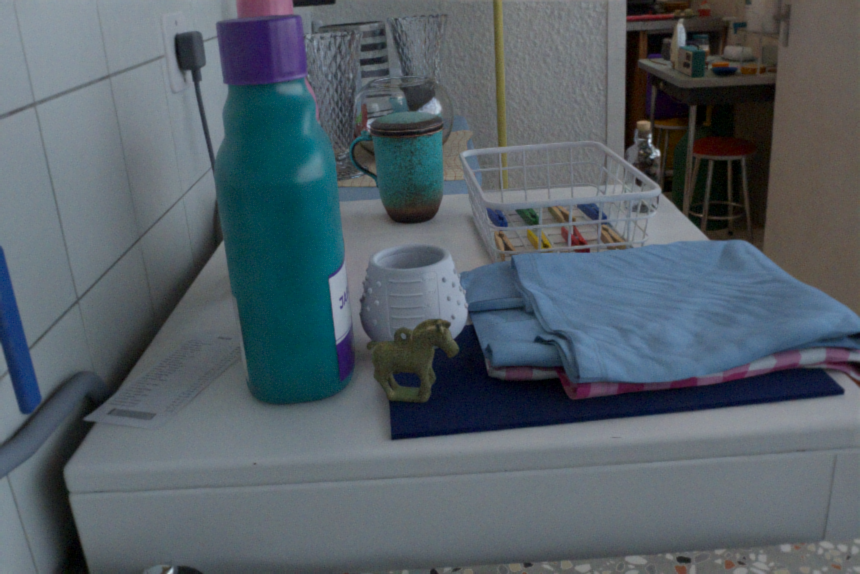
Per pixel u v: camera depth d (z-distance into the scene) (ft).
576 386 1.812
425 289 1.944
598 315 2.113
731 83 10.471
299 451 1.708
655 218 3.025
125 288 2.369
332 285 1.825
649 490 1.724
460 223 3.113
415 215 3.110
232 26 1.709
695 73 10.561
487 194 3.469
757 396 1.767
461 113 7.217
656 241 2.788
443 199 3.438
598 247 2.541
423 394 1.826
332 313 1.842
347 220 3.241
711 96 10.695
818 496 1.736
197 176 3.168
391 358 1.812
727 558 1.651
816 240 9.550
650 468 1.705
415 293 1.940
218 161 1.746
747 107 12.830
